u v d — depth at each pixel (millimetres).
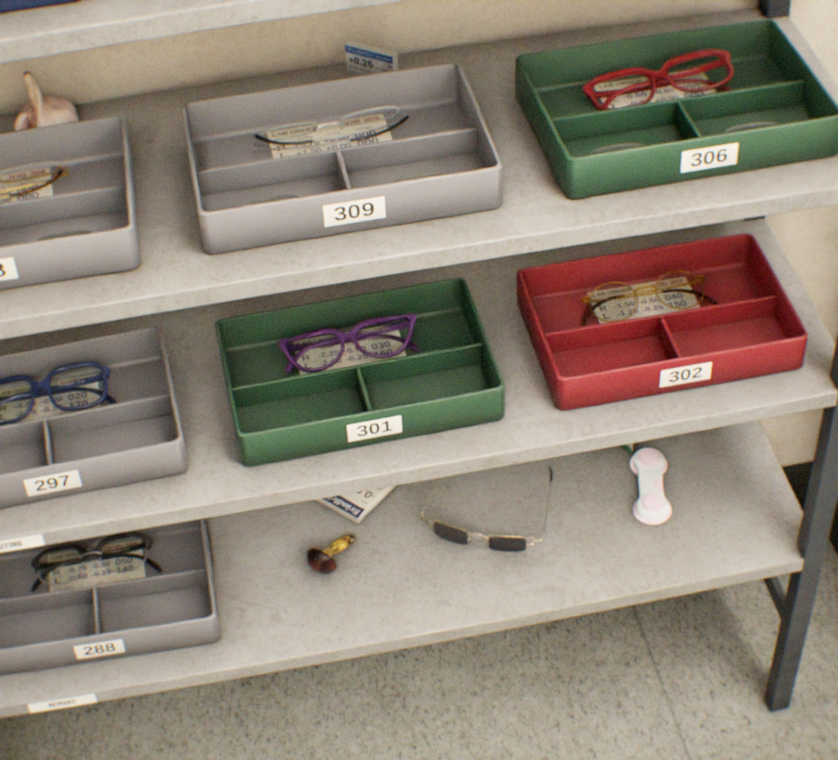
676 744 1932
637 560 1759
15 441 1552
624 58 1488
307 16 1510
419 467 1521
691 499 1818
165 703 2004
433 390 1586
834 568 2113
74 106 1513
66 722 1987
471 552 1777
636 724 1956
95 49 1488
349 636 1702
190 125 1445
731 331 1629
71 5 1154
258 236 1342
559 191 1390
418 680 2017
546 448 1537
